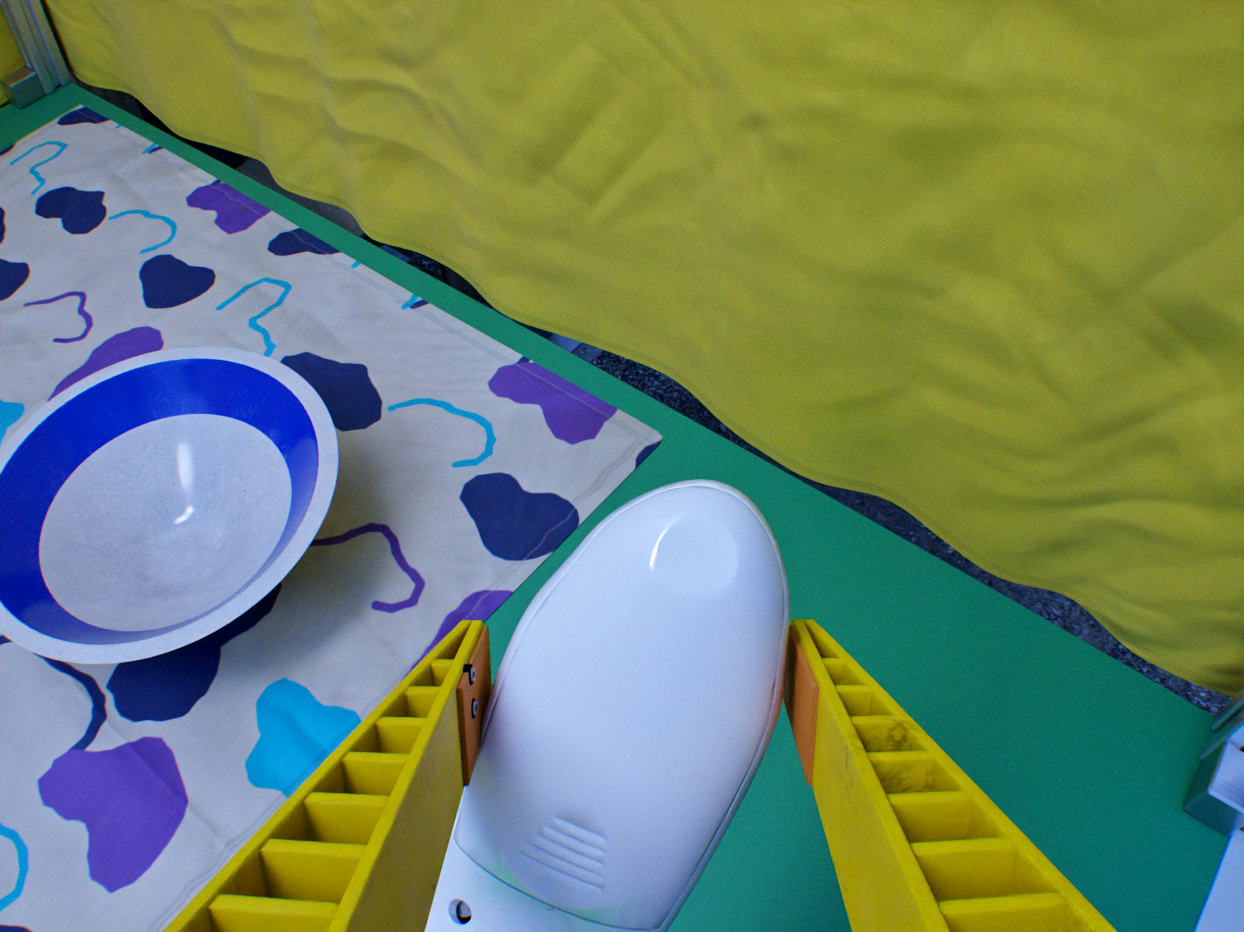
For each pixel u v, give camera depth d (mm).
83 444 485
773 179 417
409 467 542
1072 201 337
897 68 346
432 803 133
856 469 518
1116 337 361
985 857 104
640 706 157
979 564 497
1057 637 470
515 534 513
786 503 526
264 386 494
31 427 468
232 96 705
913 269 410
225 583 457
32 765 422
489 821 165
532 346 604
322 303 631
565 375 588
